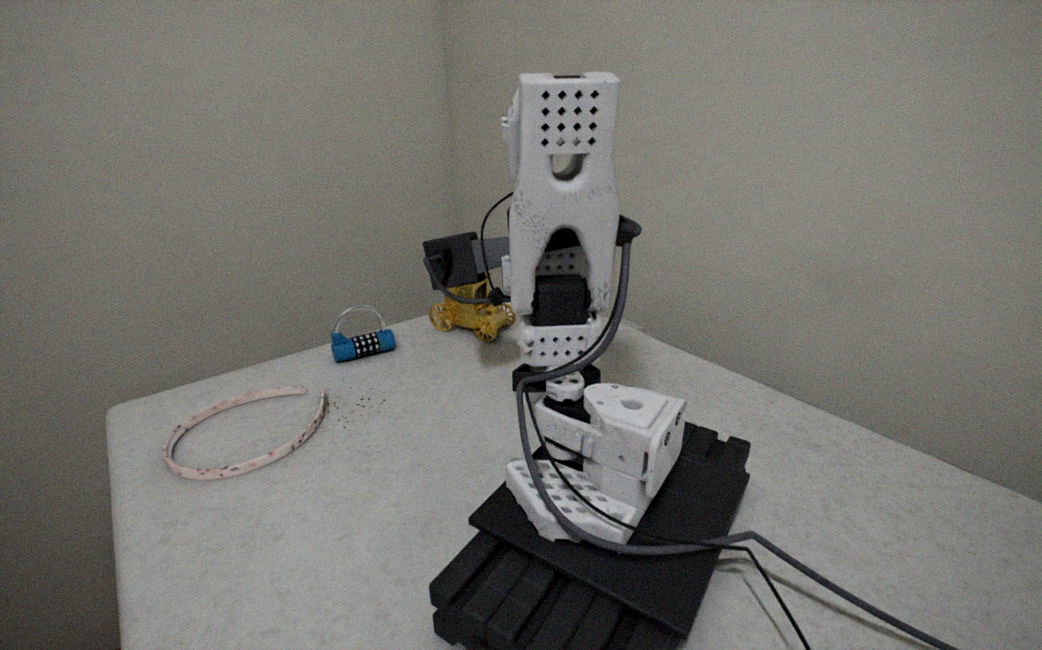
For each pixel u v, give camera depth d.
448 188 1.153
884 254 0.526
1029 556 0.345
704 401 0.520
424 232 1.150
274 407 0.523
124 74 0.768
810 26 0.526
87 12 0.724
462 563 0.299
